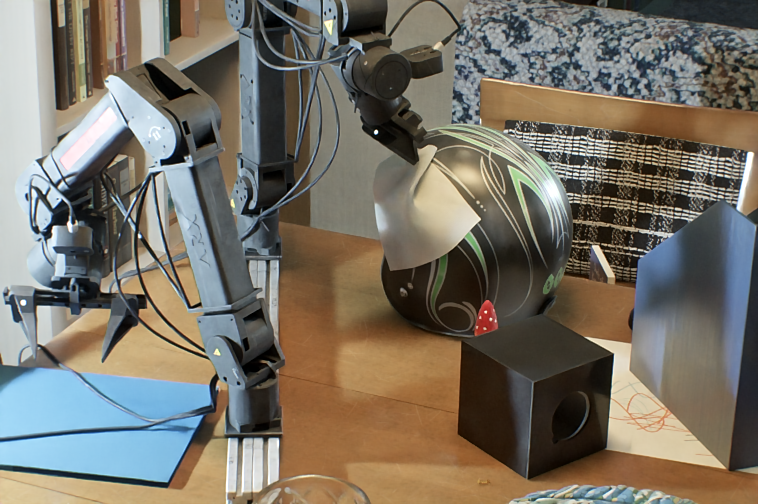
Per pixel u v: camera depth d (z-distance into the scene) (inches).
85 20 127.82
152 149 83.73
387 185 98.39
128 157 136.77
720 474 87.51
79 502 83.76
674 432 91.06
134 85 83.48
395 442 89.47
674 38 145.71
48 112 122.78
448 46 152.67
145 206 140.51
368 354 97.91
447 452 88.72
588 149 123.74
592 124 124.10
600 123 123.97
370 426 90.83
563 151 124.09
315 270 107.51
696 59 144.35
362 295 104.57
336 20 91.24
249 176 103.37
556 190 98.57
